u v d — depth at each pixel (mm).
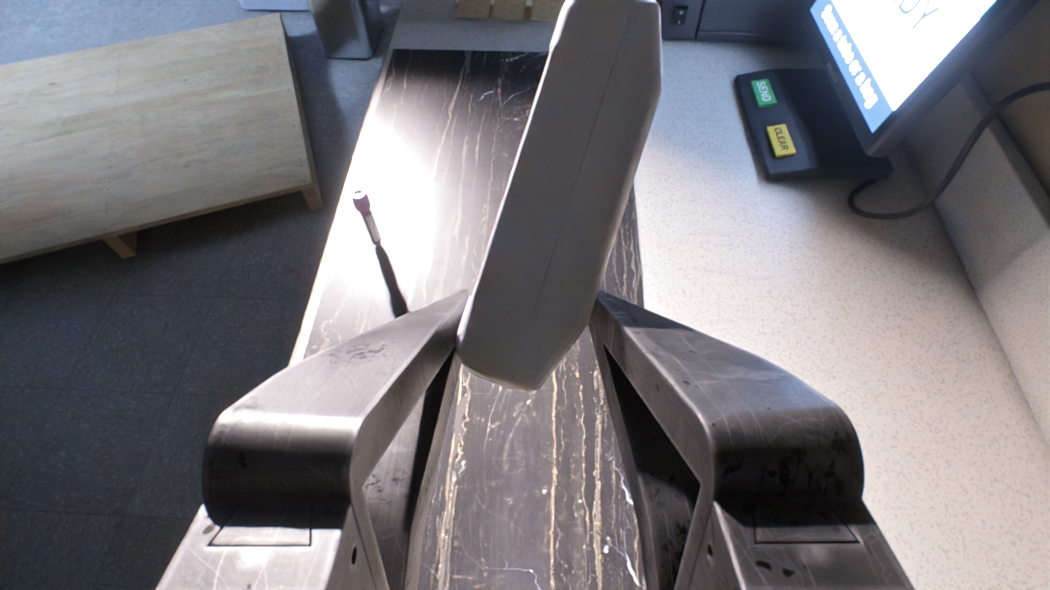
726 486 70
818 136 662
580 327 120
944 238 606
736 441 70
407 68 776
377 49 2308
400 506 103
